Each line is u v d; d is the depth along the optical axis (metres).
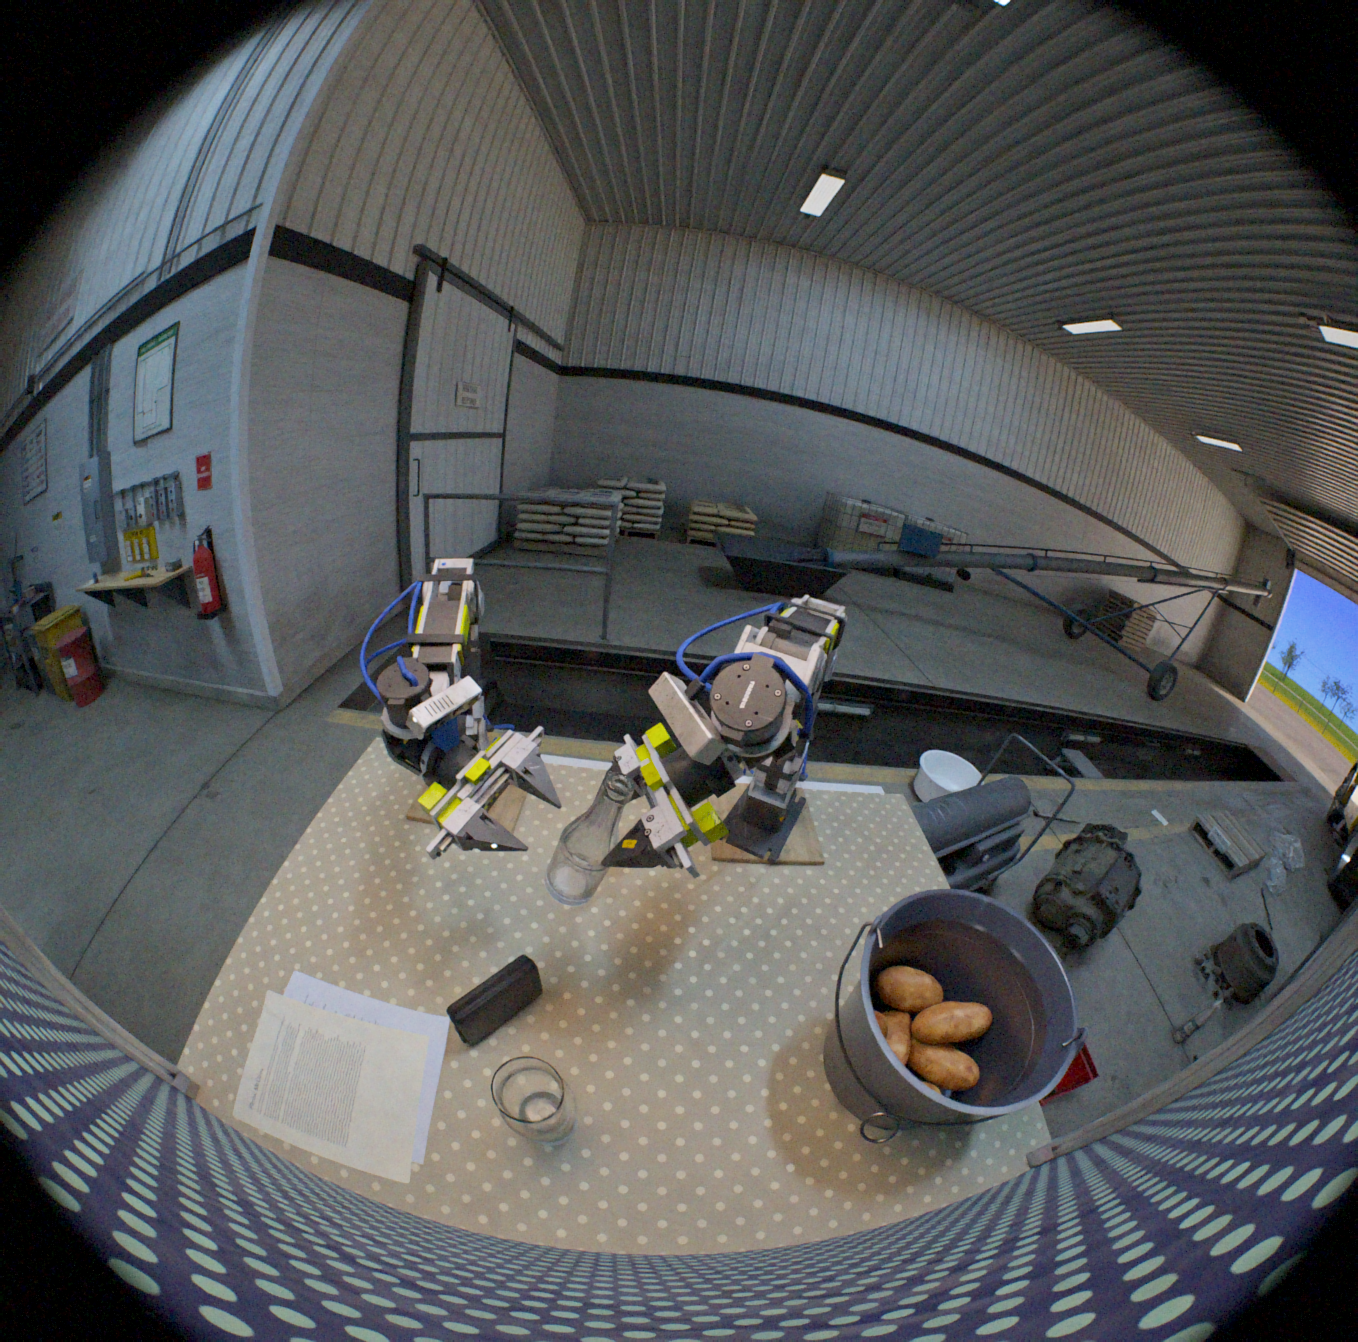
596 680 3.552
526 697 3.596
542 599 4.024
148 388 0.926
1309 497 3.200
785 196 3.837
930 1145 0.398
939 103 1.285
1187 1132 0.094
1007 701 3.818
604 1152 0.385
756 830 0.894
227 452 1.312
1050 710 3.869
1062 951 1.351
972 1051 0.498
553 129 2.383
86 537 1.127
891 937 0.521
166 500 1.296
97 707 1.479
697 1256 0.263
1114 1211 0.064
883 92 1.376
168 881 0.981
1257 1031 0.147
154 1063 0.182
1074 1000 0.382
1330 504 2.605
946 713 3.855
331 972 0.484
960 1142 0.394
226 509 1.459
